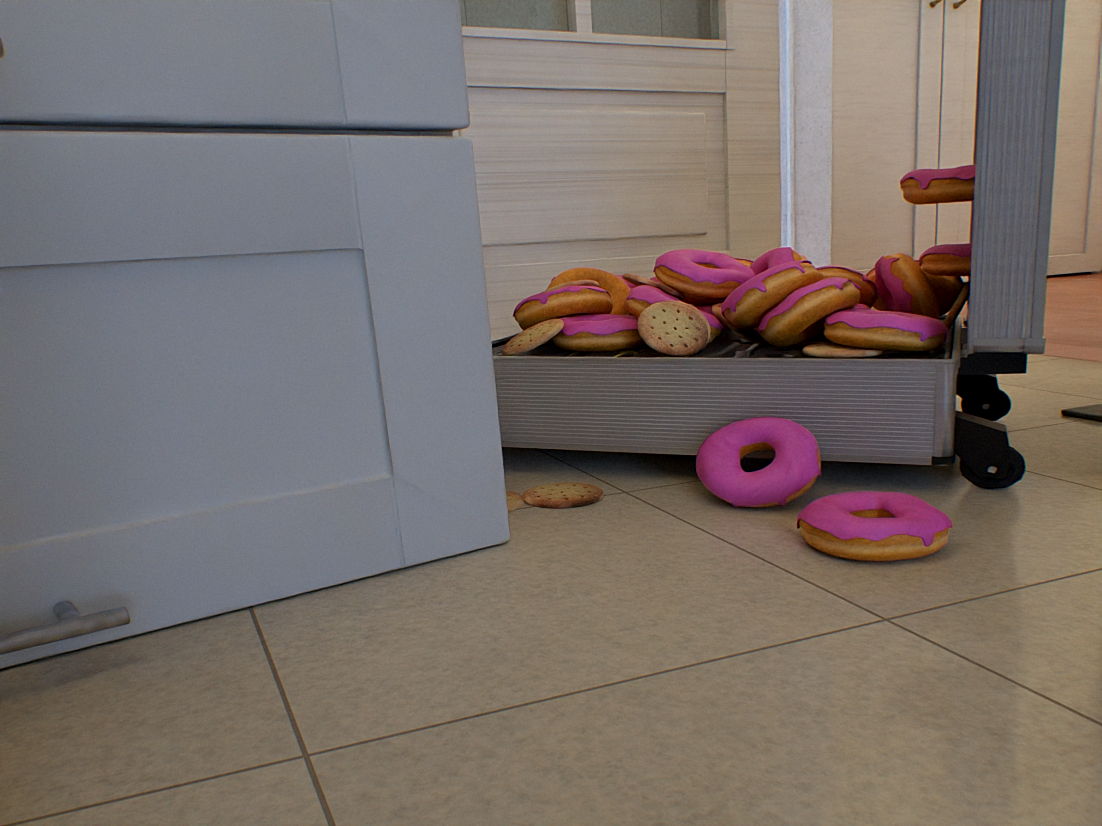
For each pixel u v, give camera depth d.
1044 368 1.427
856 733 0.457
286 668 0.552
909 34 2.665
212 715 0.502
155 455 0.594
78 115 0.531
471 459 0.715
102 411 0.572
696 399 0.877
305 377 0.638
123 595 0.593
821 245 2.179
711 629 0.579
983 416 1.091
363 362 0.659
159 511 0.602
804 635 0.566
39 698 0.529
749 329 0.970
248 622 0.621
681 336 0.906
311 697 0.516
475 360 0.701
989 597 0.608
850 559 0.685
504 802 0.415
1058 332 1.807
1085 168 3.022
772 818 0.396
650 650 0.555
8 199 0.520
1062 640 0.544
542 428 0.939
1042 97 0.717
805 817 0.395
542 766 0.441
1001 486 0.832
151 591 0.602
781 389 0.847
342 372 0.652
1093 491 0.818
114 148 0.543
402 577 0.689
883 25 2.627
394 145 0.635
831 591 0.629
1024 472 0.885
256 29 0.574
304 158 0.604
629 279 1.014
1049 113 0.718
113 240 0.552
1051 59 0.707
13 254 0.526
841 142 2.663
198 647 0.586
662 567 0.686
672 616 0.601
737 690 0.504
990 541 0.709
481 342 0.701
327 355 0.644
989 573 0.648
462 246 0.677
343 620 0.617
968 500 0.809
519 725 0.478
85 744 0.478
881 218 2.773
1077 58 2.908
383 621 0.613
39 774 0.453
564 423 0.929
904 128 2.731
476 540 0.731
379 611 0.629
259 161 0.589
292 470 0.645
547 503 0.839
